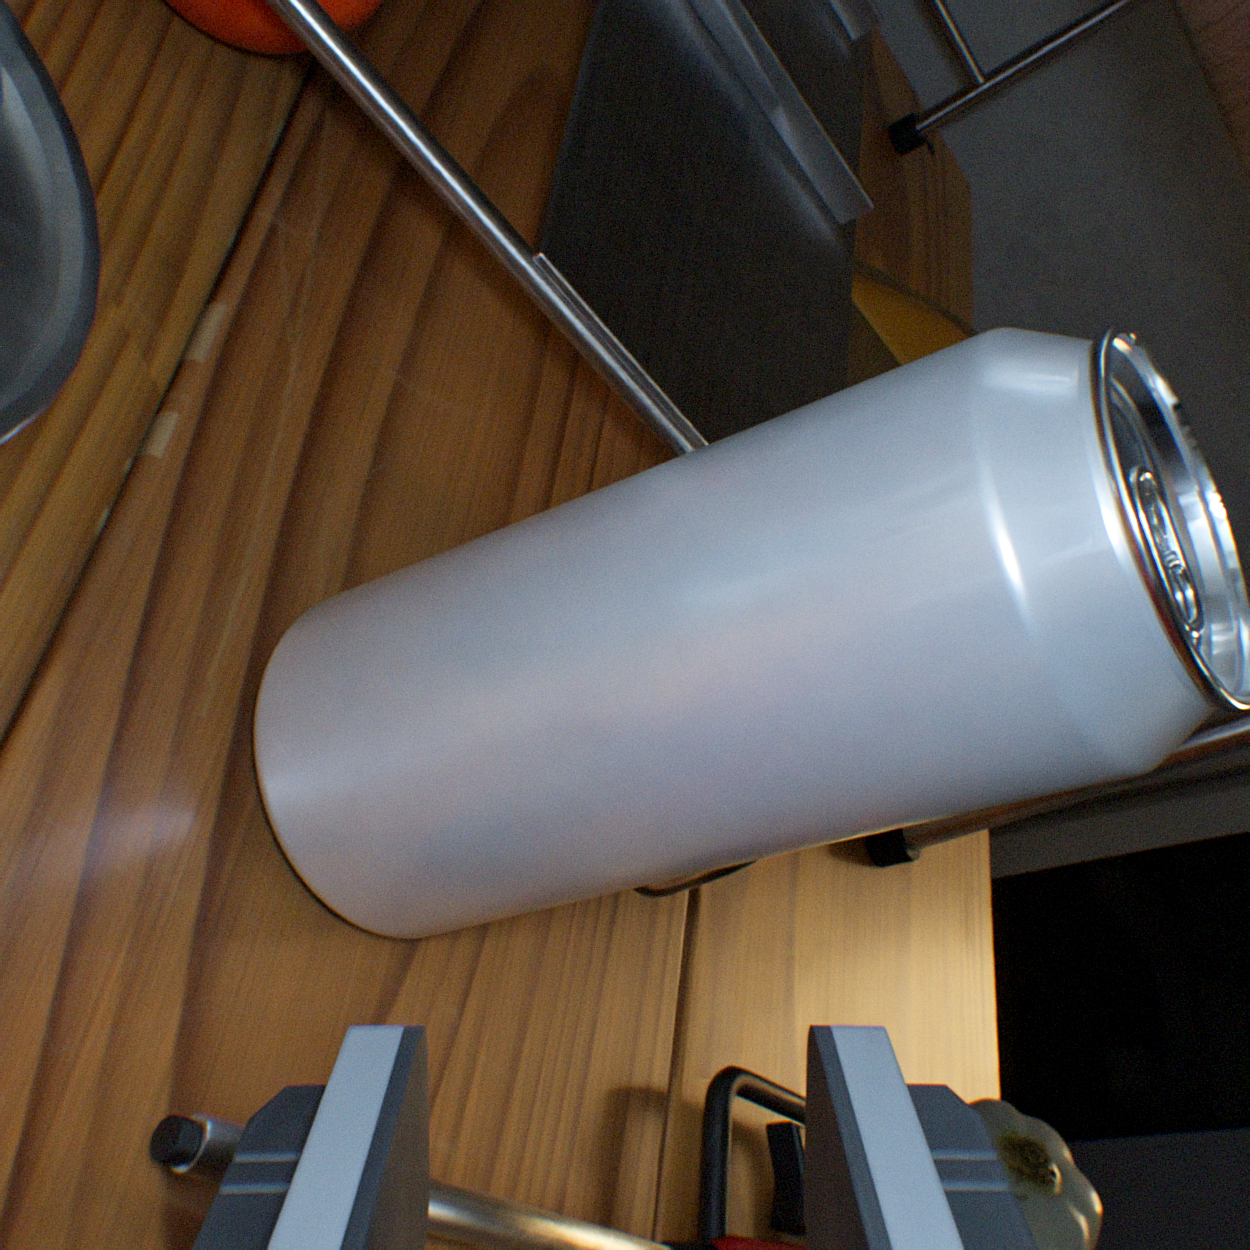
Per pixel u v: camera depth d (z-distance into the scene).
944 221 0.720
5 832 0.223
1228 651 0.218
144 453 0.269
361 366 0.322
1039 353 0.200
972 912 0.508
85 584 0.250
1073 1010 3.073
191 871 0.248
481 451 0.350
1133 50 0.781
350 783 0.244
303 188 0.324
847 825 0.219
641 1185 0.321
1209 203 0.845
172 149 0.294
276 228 0.313
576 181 0.320
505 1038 0.299
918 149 0.717
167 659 0.256
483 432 0.352
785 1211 0.344
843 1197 0.120
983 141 0.829
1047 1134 0.425
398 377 0.332
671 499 0.220
